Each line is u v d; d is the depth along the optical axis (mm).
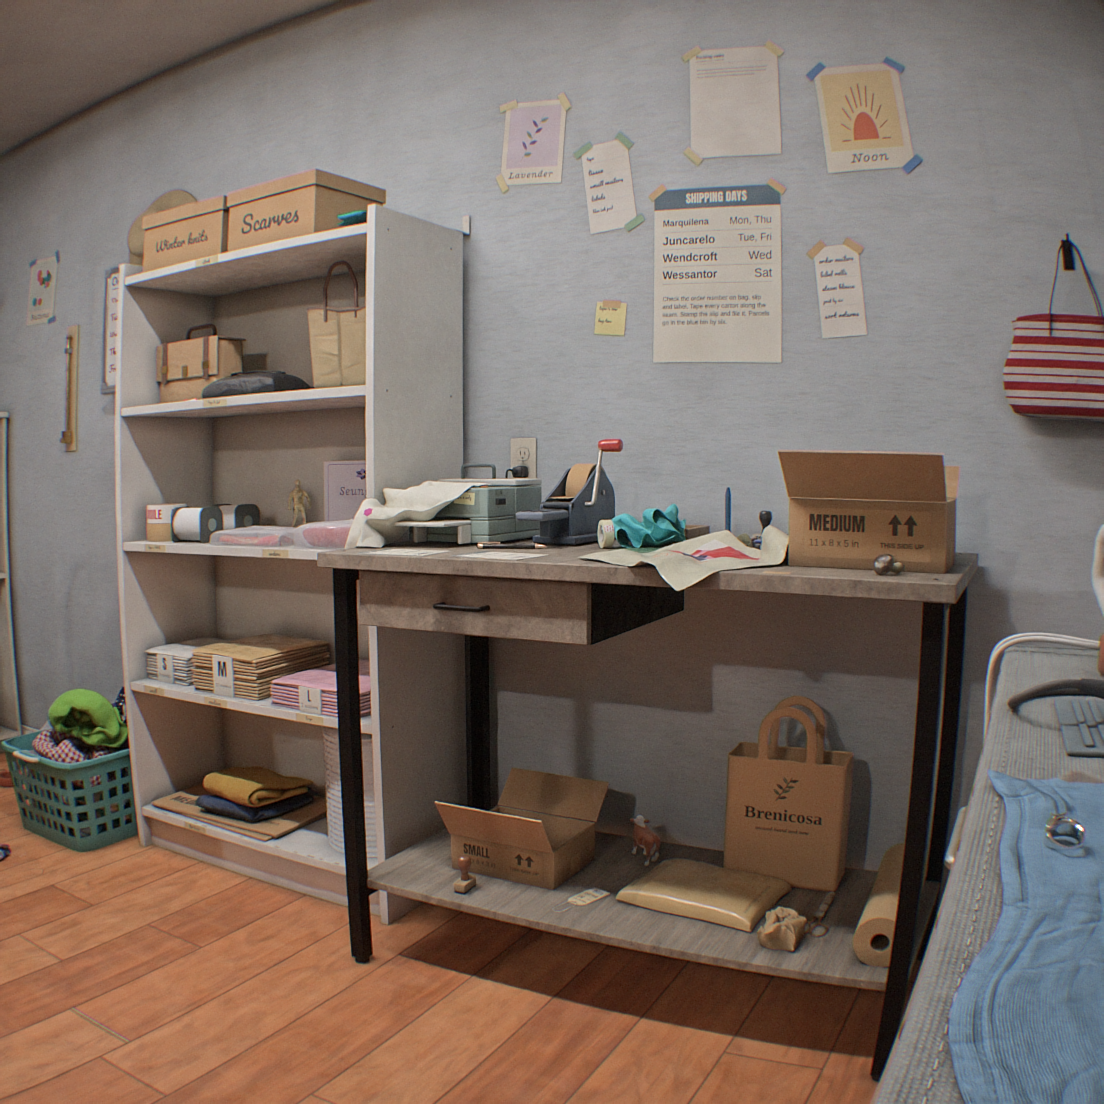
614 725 2407
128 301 2564
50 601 3454
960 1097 231
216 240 2430
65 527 3366
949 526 1598
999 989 281
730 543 1839
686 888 1940
